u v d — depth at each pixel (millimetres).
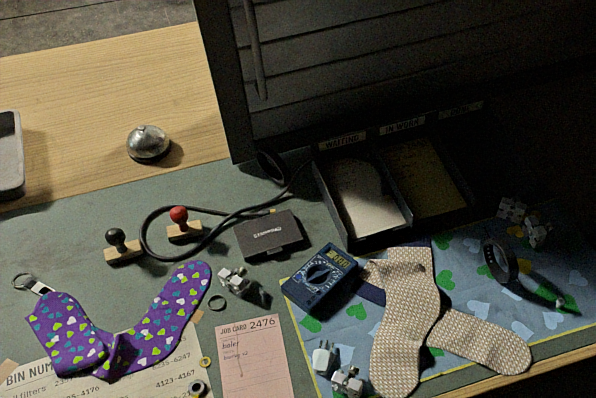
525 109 1546
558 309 1111
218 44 1063
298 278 1120
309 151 1338
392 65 1235
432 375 1040
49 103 1427
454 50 1261
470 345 1066
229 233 1214
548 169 1799
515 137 1623
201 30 1032
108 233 1126
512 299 1122
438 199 1219
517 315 1104
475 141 1310
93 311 1119
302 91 1209
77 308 1118
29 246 1202
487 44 1279
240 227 1202
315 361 1036
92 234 1216
